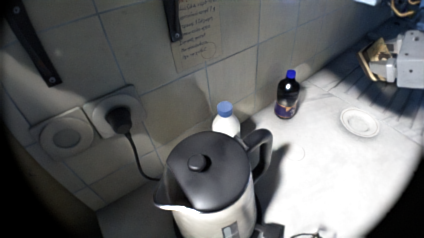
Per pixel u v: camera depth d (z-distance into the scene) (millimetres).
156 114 375
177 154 268
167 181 266
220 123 390
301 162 463
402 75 286
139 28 284
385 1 948
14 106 219
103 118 299
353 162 444
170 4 290
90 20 240
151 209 395
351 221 334
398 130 499
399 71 288
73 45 240
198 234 250
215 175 237
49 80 232
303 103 631
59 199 327
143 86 331
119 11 257
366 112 549
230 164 249
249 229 296
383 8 1029
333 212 358
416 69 263
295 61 617
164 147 430
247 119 594
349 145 485
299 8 504
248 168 247
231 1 363
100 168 349
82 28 238
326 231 329
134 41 289
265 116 598
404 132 488
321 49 701
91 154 325
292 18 504
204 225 228
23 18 187
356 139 497
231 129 390
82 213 377
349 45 885
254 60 486
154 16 290
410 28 1109
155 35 304
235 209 227
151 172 441
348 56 848
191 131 461
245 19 405
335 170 434
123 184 404
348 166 437
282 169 454
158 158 434
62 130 269
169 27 306
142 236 349
